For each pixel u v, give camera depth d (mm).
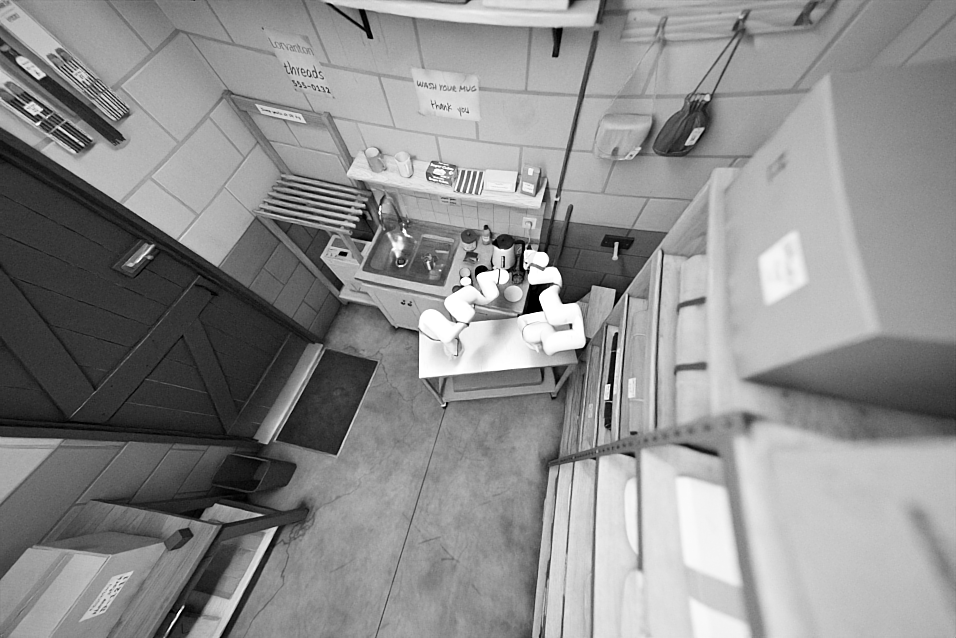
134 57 1595
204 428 2281
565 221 1947
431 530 2319
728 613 672
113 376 1774
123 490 1885
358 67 1562
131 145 1607
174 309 1927
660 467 813
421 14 1060
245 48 1673
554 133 1556
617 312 1651
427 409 2669
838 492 420
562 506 1843
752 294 706
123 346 1794
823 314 554
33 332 1531
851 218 560
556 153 1635
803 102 726
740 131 1410
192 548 1643
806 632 441
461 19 1040
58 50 1381
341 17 1427
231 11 1560
